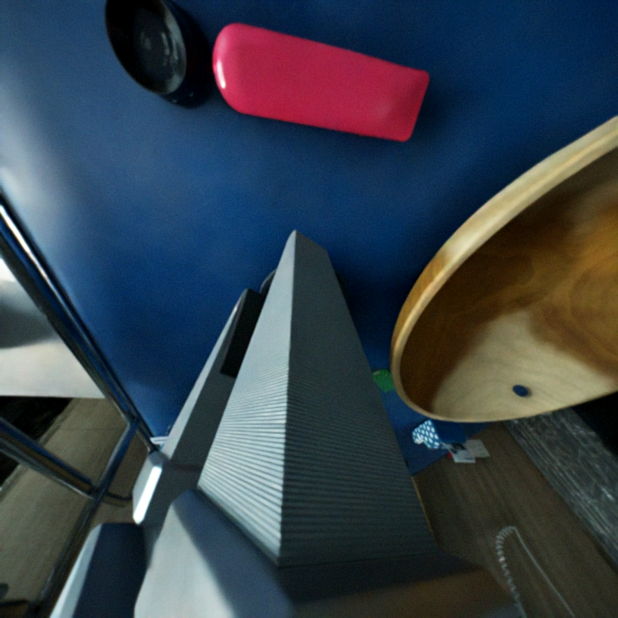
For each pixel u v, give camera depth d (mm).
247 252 258
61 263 255
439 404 306
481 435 1338
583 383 298
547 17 158
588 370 296
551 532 1030
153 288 282
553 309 303
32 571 725
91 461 957
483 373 328
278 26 152
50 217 224
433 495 1065
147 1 118
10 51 154
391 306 319
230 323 76
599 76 180
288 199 223
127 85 167
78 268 259
